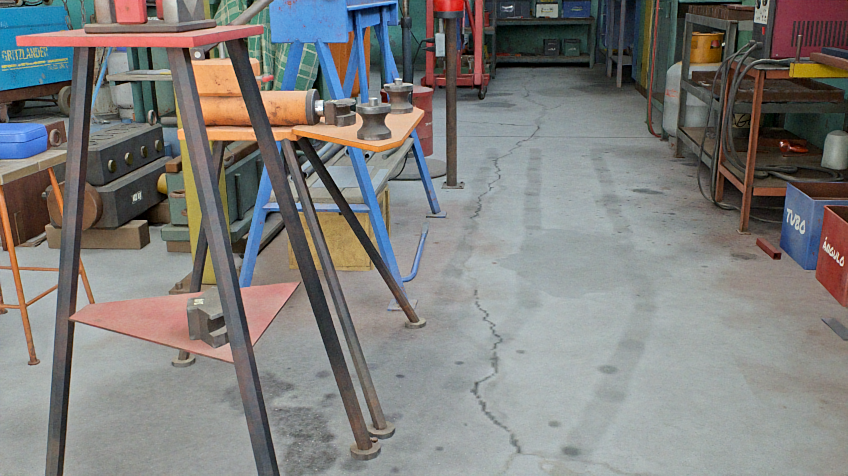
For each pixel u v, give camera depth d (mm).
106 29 1132
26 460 1658
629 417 1787
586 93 7011
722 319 2296
